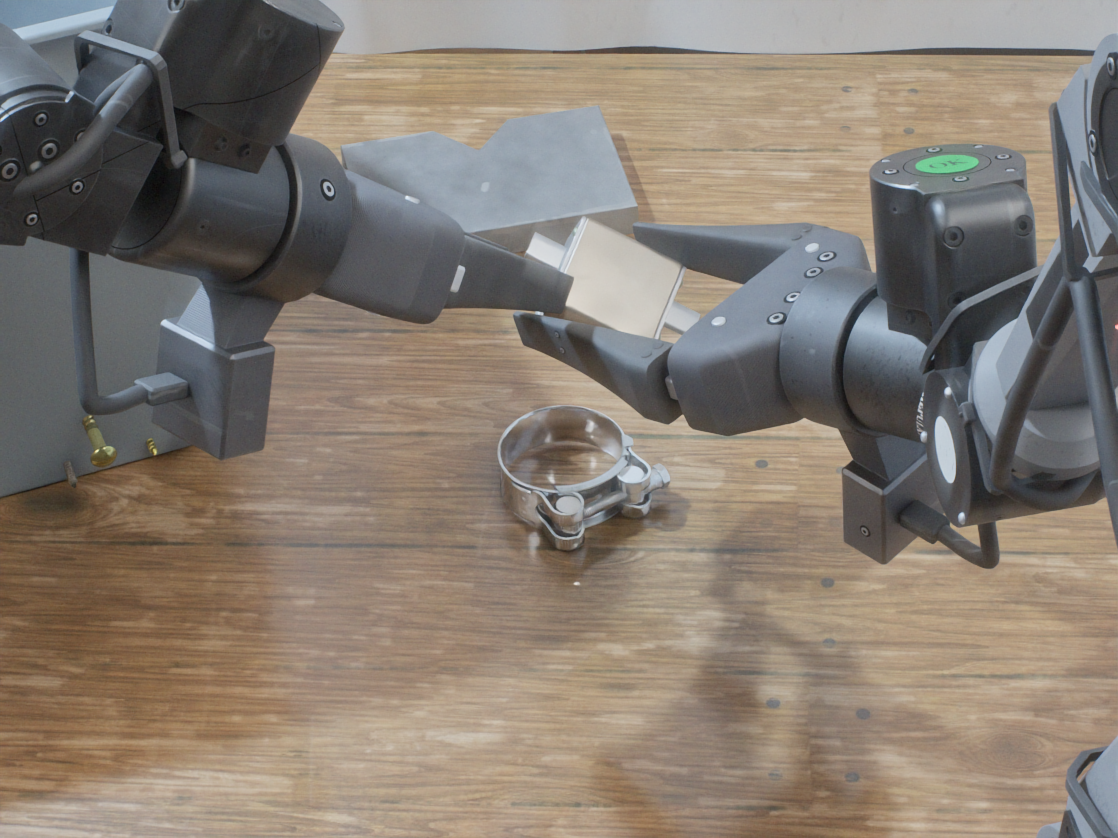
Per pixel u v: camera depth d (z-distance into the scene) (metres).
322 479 1.313
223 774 1.180
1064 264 0.763
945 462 0.990
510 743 1.188
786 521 1.282
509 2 1.549
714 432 1.117
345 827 1.157
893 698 1.200
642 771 1.174
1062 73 1.536
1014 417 0.849
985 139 1.493
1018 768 1.169
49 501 1.308
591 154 1.463
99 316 1.252
